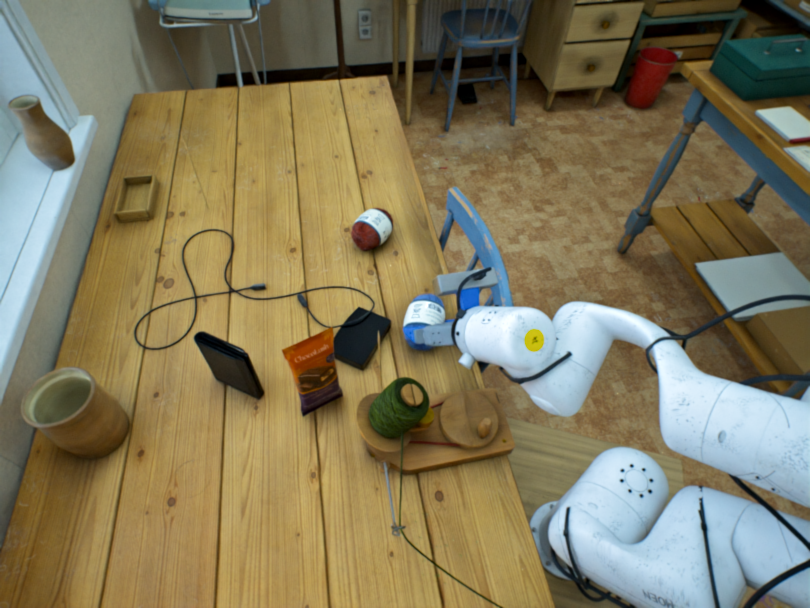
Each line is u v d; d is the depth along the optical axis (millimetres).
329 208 1142
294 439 797
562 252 2124
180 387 852
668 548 514
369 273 1020
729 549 501
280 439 797
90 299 968
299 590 667
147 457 776
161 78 1793
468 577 680
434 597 664
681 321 1905
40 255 849
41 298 897
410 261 1042
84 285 990
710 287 1719
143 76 1602
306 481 756
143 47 1641
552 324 568
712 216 1958
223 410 828
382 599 662
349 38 2848
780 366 1516
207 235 1082
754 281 1731
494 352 574
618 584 543
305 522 720
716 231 1906
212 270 1019
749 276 1745
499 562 691
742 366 1784
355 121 1364
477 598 664
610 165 2506
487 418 727
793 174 1238
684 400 470
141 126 1333
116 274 1009
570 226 2225
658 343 515
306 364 704
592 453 956
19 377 810
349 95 1447
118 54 1416
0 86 984
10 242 866
